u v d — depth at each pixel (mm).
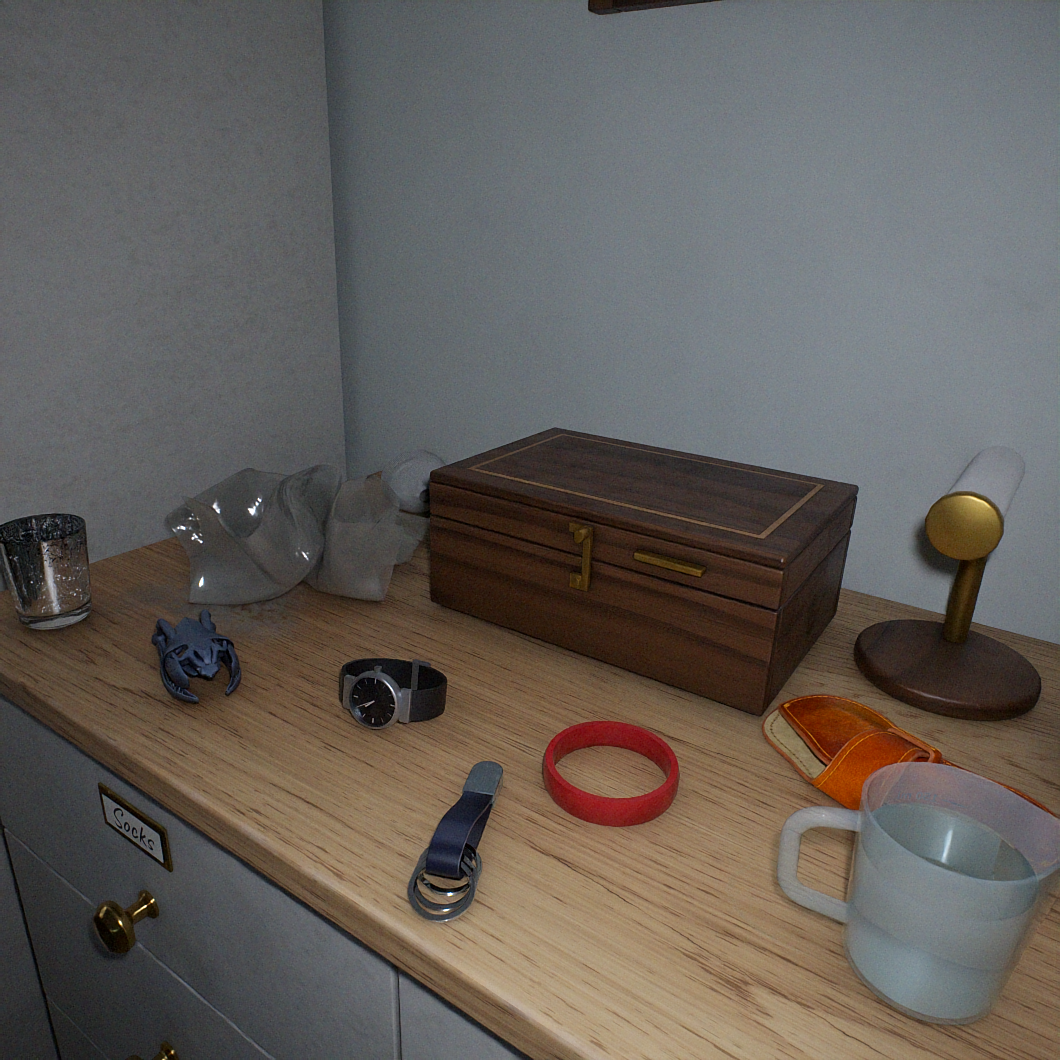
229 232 802
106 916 505
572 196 753
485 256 826
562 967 334
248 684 522
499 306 833
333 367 951
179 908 509
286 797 424
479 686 528
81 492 741
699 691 517
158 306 760
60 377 703
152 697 505
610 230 741
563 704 512
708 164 676
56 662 540
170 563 691
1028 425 598
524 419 855
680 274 716
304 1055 466
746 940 349
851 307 644
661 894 372
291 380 905
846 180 621
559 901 366
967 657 552
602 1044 304
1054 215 555
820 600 566
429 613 621
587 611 548
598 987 326
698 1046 304
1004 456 518
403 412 951
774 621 475
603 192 735
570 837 404
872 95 596
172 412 797
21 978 804
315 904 382
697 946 346
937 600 669
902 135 592
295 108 831
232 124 779
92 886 586
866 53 590
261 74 791
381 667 475
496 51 756
